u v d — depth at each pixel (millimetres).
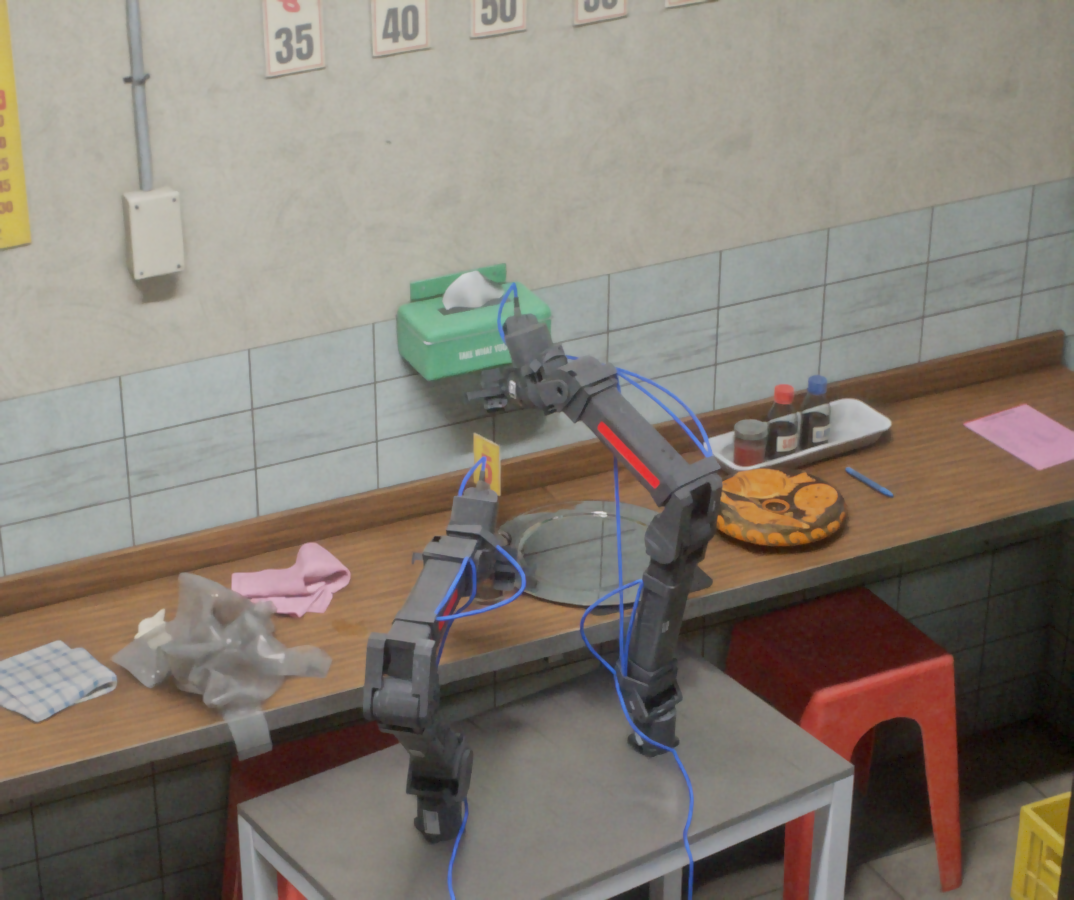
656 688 3896
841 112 4317
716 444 4448
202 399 4045
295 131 3899
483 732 3990
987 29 4367
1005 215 4572
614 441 3734
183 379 4014
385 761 3926
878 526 4285
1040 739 5145
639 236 4257
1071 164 4583
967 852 4844
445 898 3655
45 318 3865
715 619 4720
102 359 3937
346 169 3966
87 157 3774
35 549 4040
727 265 4361
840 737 4477
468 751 3734
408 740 3586
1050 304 4716
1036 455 4478
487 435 4311
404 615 3505
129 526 4094
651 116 4159
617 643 4645
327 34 3848
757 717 4025
